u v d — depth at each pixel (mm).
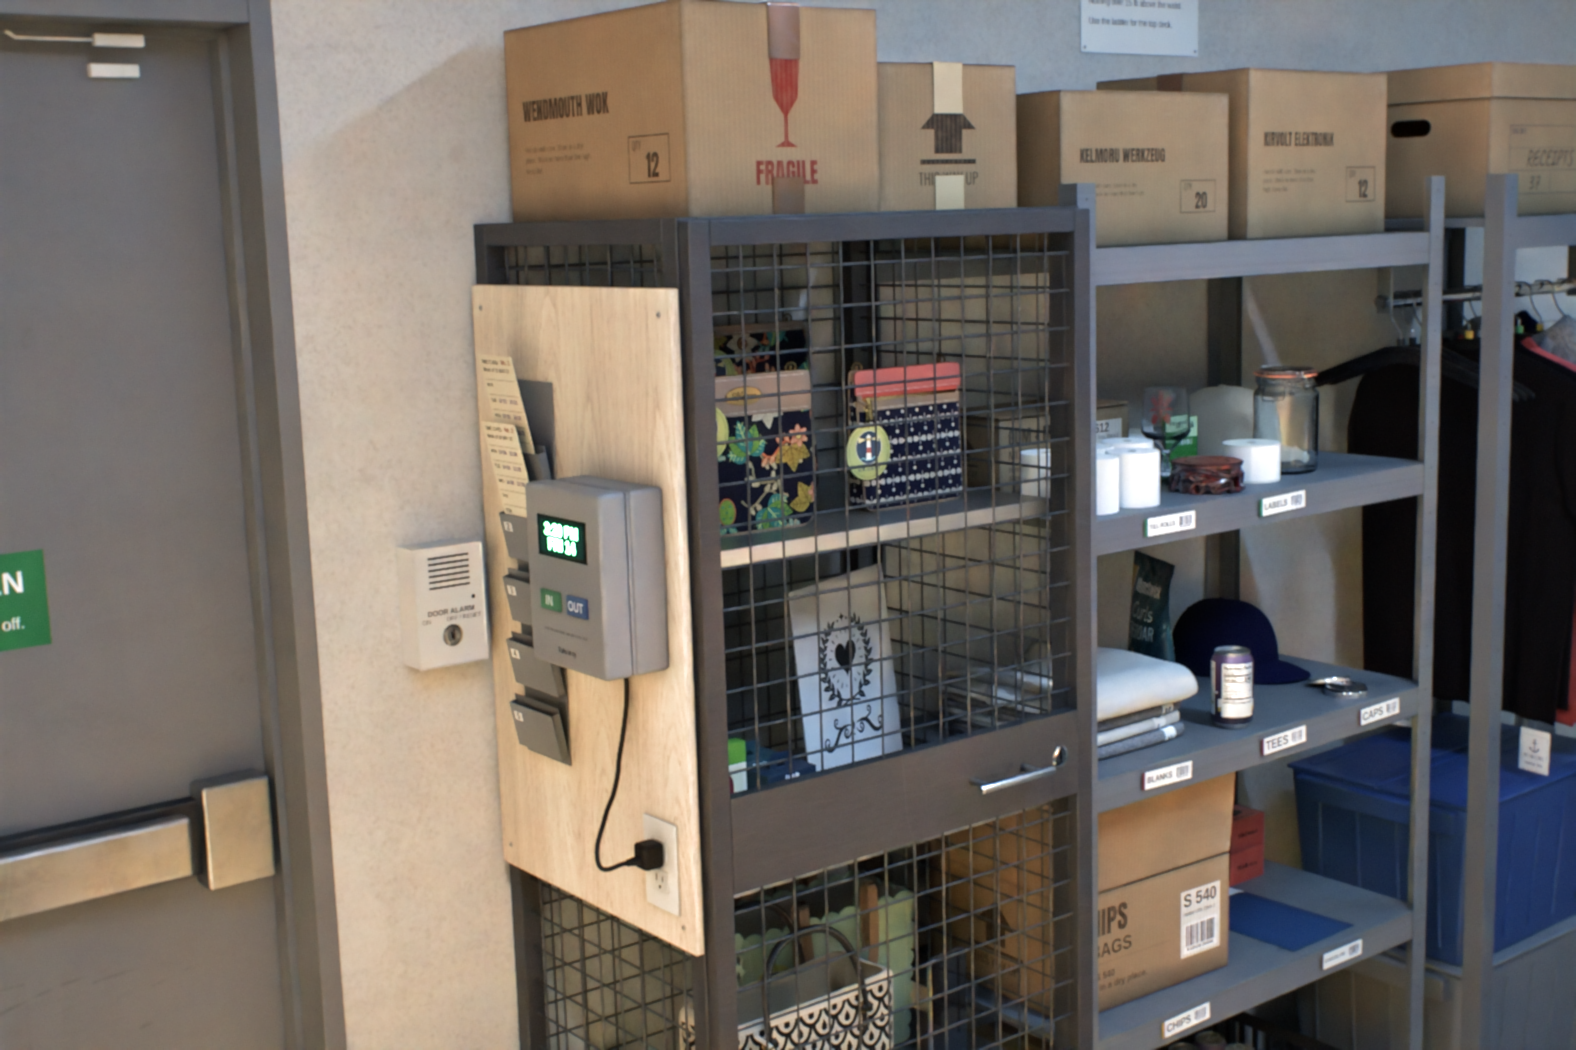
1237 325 3478
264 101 2336
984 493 2695
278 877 2558
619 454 2281
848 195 2358
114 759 2424
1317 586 3764
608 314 2262
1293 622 3729
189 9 2267
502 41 2531
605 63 2303
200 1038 2537
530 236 2414
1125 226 2725
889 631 3075
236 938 2553
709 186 2223
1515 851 3436
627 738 2348
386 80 2436
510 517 2459
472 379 2559
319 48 2376
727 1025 2306
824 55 2309
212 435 2455
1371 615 3691
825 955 2680
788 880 2414
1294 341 3633
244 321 2427
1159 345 3398
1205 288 3458
